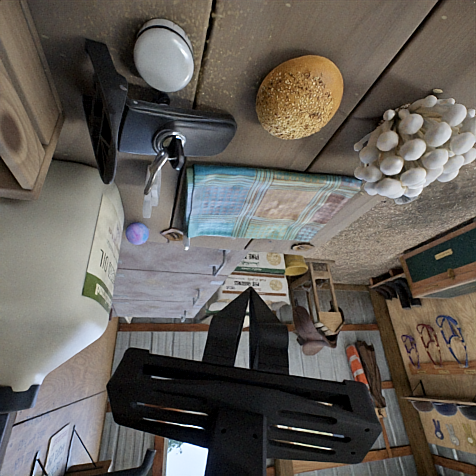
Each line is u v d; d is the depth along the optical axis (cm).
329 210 40.5
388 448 313.1
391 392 351.9
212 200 36.8
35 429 80.4
